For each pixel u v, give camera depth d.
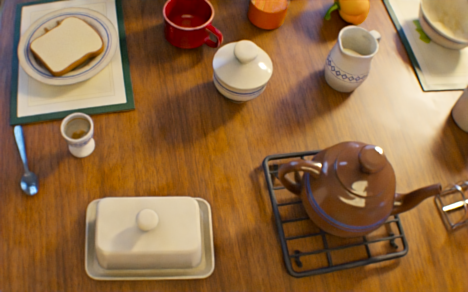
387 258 0.728
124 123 0.812
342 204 0.648
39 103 0.805
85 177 0.755
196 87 0.865
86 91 0.828
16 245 0.685
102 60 0.844
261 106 0.861
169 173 0.777
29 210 0.715
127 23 0.922
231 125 0.834
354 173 0.646
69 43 0.844
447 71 0.957
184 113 0.835
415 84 0.933
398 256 0.732
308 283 0.713
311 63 0.924
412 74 0.946
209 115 0.839
